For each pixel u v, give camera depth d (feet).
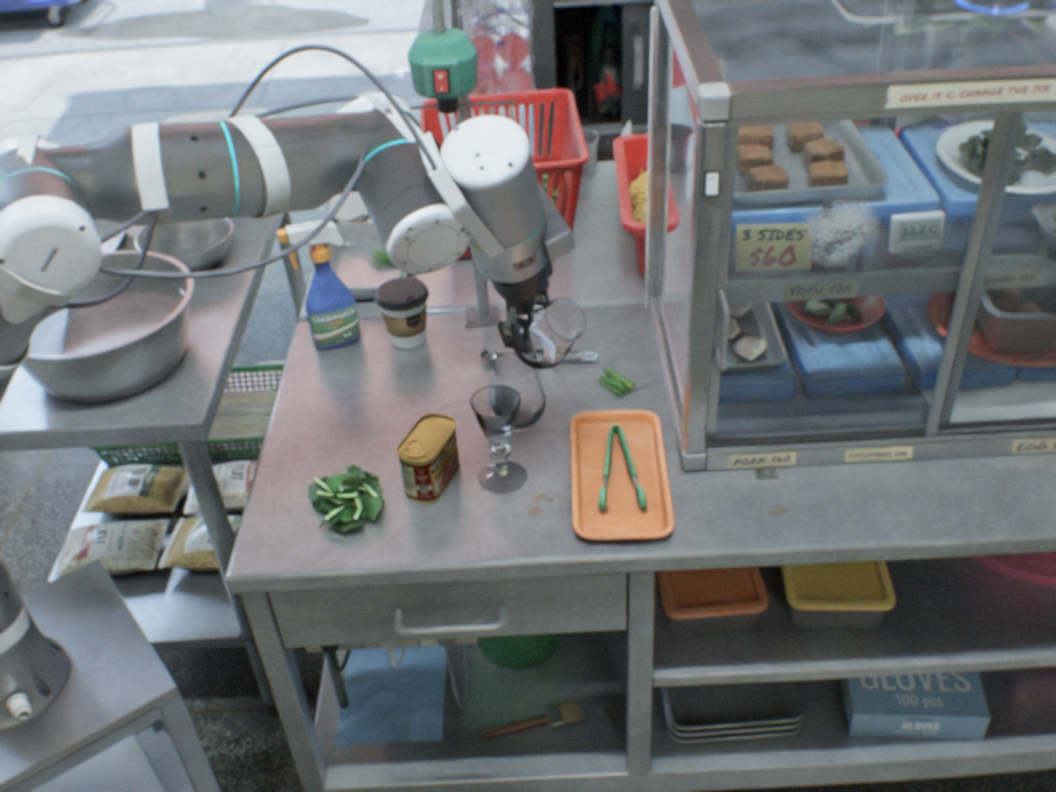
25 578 7.691
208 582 6.581
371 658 6.240
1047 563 5.338
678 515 4.675
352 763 5.699
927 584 5.429
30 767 4.385
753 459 4.848
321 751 5.560
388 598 4.693
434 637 4.861
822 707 5.803
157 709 4.679
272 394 7.852
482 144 3.747
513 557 4.532
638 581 4.652
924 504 4.646
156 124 3.623
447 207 3.749
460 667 6.150
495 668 6.130
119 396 5.234
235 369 7.964
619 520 4.660
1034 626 5.176
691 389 4.595
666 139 5.314
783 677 5.087
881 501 4.675
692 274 4.250
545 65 10.310
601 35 11.439
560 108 6.934
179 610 6.412
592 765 5.604
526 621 4.804
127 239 6.574
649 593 4.701
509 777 5.577
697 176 3.990
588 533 4.543
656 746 5.671
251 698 6.747
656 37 5.019
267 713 6.650
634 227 5.883
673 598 5.189
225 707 6.705
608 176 7.318
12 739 4.496
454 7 4.942
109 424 5.111
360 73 15.185
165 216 3.637
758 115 3.832
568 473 4.933
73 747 4.477
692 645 5.208
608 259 6.444
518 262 4.098
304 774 5.506
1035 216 4.482
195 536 6.574
